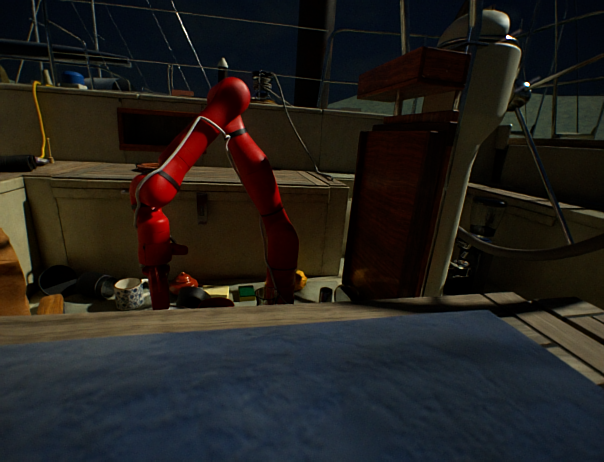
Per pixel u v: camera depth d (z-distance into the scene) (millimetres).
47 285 1014
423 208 632
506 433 145
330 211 1270
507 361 199
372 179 872
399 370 183
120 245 1146
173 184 663
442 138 590
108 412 143
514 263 1283
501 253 828
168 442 131
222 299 946
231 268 1266
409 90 655
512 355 209
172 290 1094
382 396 163
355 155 1718
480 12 562
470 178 1827
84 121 1430
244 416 145
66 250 1113
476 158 1803
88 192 1049
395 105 857
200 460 124
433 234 689
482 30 640
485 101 671
